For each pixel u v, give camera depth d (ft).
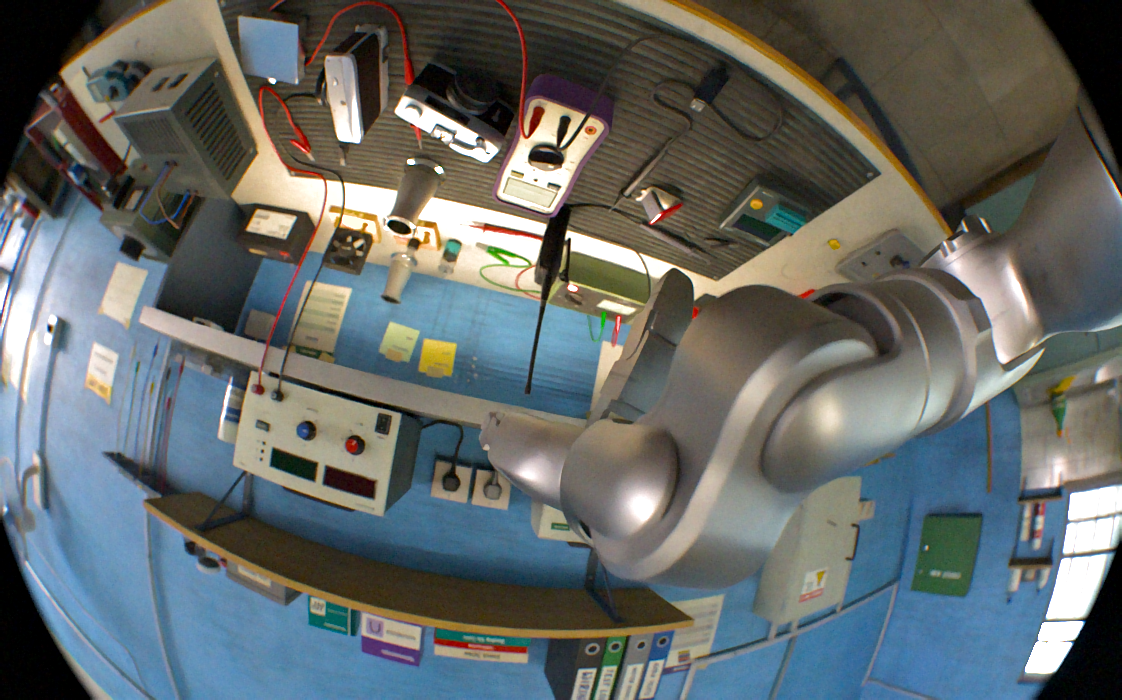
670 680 2.261
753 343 0.242
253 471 1.160
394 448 1.397
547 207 1.416
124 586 0.927
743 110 0.878
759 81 0.754
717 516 0.246
